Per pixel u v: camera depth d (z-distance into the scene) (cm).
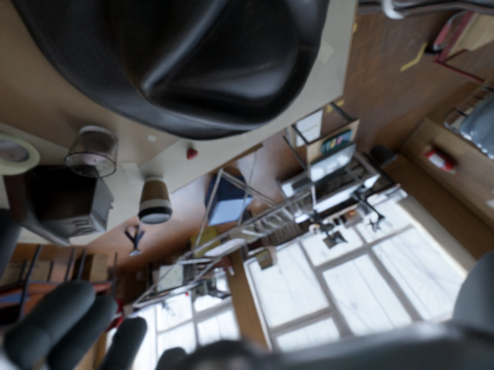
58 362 5.3
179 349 7.5
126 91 19.8
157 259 323.1
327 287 266.4
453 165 213.8
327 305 259.2
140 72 11.0
